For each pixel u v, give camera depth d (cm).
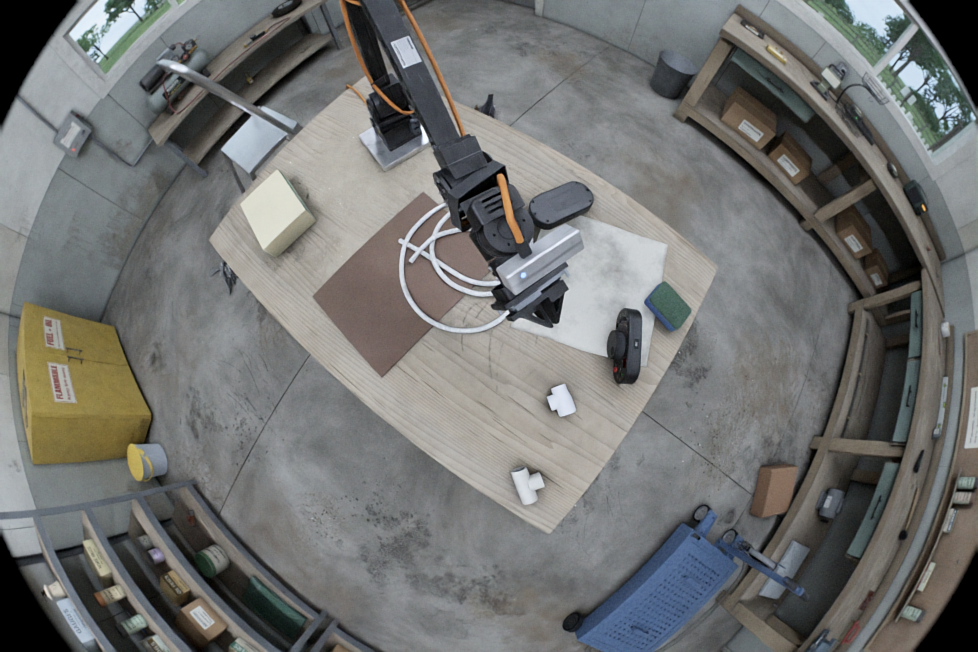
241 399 147.1
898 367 113.6
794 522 115.8
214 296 157.2
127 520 85.1
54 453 49.4
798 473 137.4
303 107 181.5
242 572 117.6
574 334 65.9
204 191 171.5
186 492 124.8
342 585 130.3
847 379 131.8
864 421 123.9
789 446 141.0
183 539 117.4
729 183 169.6
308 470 141.6
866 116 78.5
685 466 141.6
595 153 170.6
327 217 70.9
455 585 132.0
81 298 123.7
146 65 77.7
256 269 68.9
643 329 66.1
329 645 110.9
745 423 144.5
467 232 69.3
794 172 144.8
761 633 75.2
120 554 61.5
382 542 135.9
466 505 139.8
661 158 171.2
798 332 152.8
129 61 59.9
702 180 169.2
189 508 123.0
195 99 119.2
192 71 39.3
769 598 106.2
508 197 29.4
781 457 140.0
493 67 184.5
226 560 116.1
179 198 171.9
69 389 73.1
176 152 135.2
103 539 44.8
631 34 173.1
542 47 190.0
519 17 199.5
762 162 154.2
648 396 63.9
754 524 133.4
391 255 68.5
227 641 71.1
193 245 163.7
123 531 75.9
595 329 66.1
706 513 127.9
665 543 127.1
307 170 73.6
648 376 64.6
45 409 45.9
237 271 68.9
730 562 113.8
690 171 170.1
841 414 125.8
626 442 144.4
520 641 124.7
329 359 65.3
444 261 68.2
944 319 67.4
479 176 37.8
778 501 124.9
